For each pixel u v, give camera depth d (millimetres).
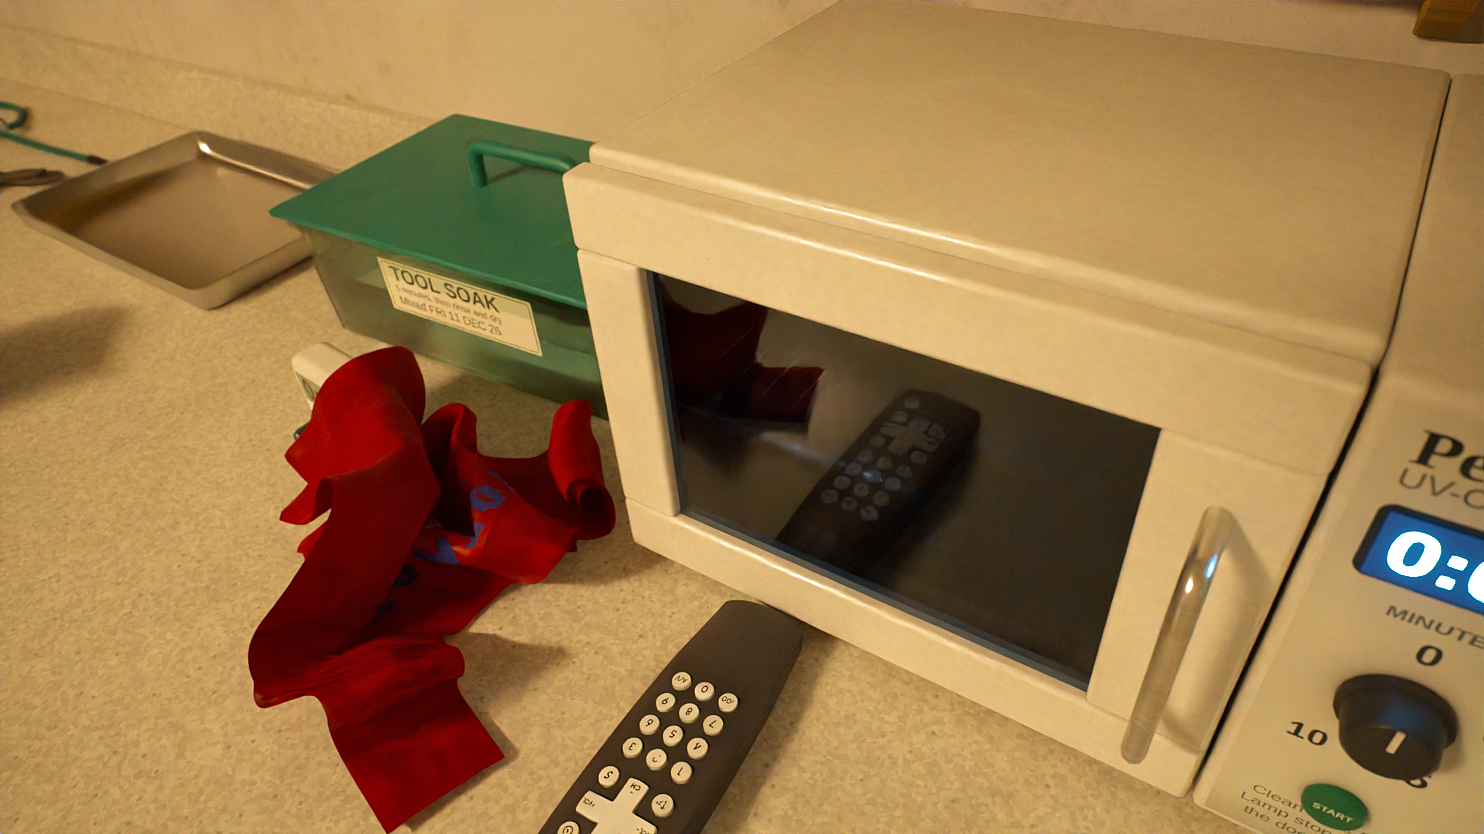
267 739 454
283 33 901
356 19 838
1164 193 341
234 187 922
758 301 367
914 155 374
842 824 409
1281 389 273
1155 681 314
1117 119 392
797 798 419
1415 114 382
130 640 504
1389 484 273
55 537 566
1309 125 379
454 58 804
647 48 697
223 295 752
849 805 416
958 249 326
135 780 441
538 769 436
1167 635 301
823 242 335
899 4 520
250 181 931
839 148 382
